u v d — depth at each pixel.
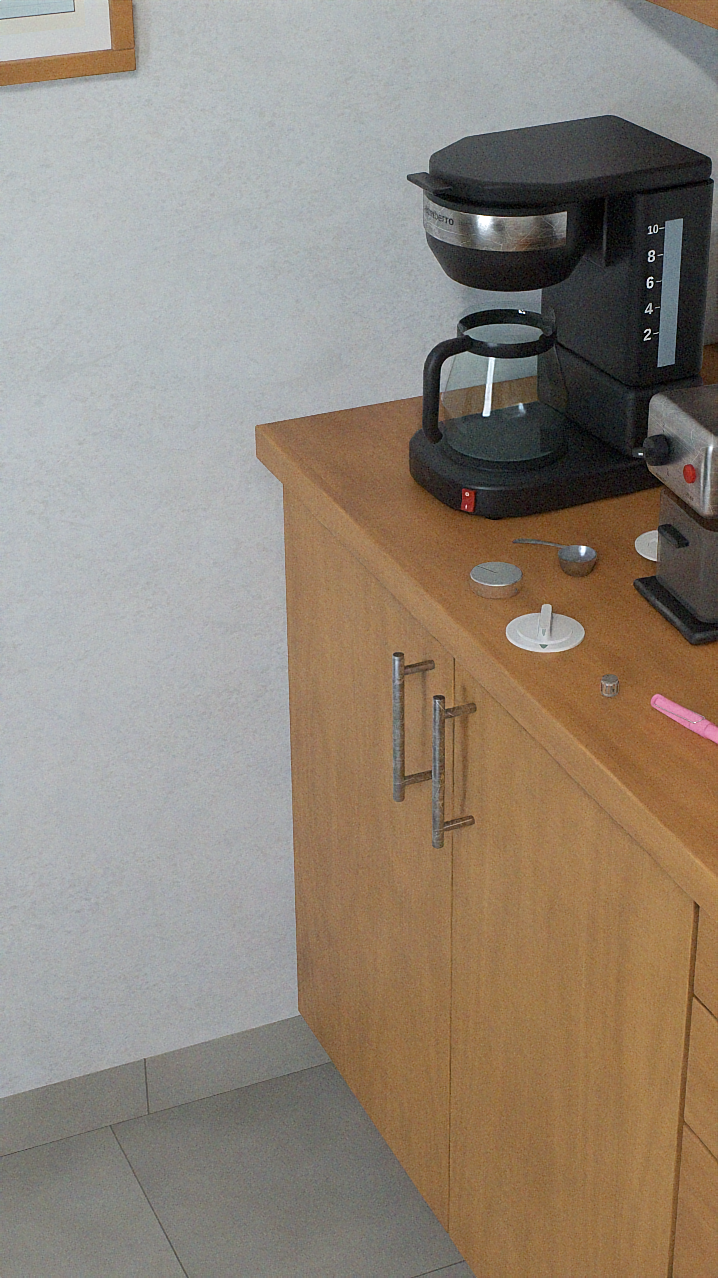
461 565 2.190
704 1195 1.914
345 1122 2.862
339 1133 2.844
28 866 2.640
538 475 2.272
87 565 2.497
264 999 2.875
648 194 2.171
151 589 2.544
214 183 2.360
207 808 2.708
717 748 1.885
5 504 2.424
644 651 2.034
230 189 2.370
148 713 2.615
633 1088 2.003
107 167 2.305
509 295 2.565
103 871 2.687
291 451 2.436
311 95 2.361
